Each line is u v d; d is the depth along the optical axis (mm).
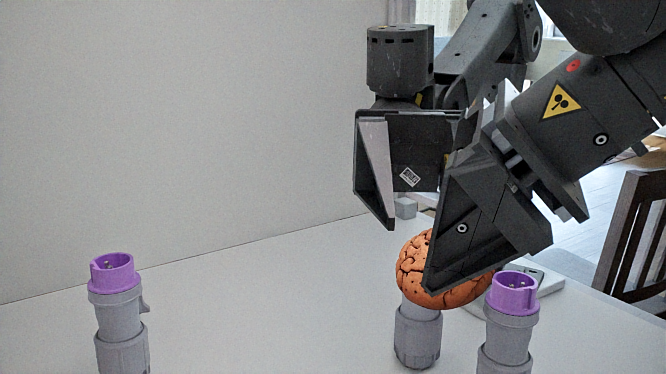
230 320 807
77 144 841
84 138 844
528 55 785
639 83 283
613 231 1323
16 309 827
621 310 847
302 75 1034
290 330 784
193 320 805
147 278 924
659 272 1479
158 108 896
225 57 938
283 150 1054
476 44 688
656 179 1293
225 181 1001
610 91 289
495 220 303
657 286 1495
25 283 851
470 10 743
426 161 503
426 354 685
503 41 717
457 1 6630
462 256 338
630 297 1453
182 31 885
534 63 7590
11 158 795
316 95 1064
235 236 1045
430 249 335
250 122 998
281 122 1035
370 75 554
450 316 825
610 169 4533
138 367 644
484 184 297
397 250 1040
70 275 887
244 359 720
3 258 824
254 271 953
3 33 749
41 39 776
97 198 879
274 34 979
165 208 949
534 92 318
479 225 331
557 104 303
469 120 380
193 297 867
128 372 637
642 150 311
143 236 940
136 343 634
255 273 946
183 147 938
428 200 1568
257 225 1066
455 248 341
